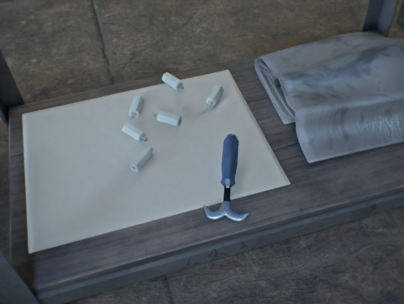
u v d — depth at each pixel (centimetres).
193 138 98.6
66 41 152.6
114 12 163.6
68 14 163.8
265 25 154.7
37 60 146.0
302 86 98.3
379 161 92.5
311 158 92.4
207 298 91.0
